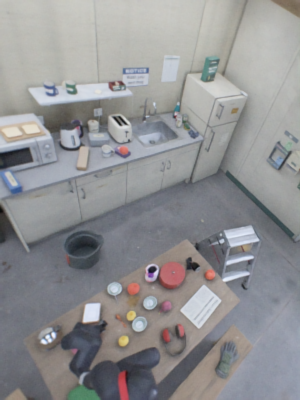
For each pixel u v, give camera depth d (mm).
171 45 2650
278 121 3245
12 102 2016
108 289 1824
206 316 1956
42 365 1468
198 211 3580
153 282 1994
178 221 3351
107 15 2052
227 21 2939
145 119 2993
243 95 3186
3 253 2416
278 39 2844
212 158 3722
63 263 2540
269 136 3425
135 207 3263
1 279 2278
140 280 1969
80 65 2173
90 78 2308
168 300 1944
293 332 2898
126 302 1835
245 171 3976
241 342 2199
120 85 2392
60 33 1919
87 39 2072
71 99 2107
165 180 3333
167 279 1958
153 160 2858
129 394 1012
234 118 3357
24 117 2065
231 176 4219
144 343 1710
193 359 2386
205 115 3087
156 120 3109
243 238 2576
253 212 3948
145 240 3010
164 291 1978
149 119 3073
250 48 3113
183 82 3127
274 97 3146
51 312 2247
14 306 2185
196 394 1856
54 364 1489
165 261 2142
